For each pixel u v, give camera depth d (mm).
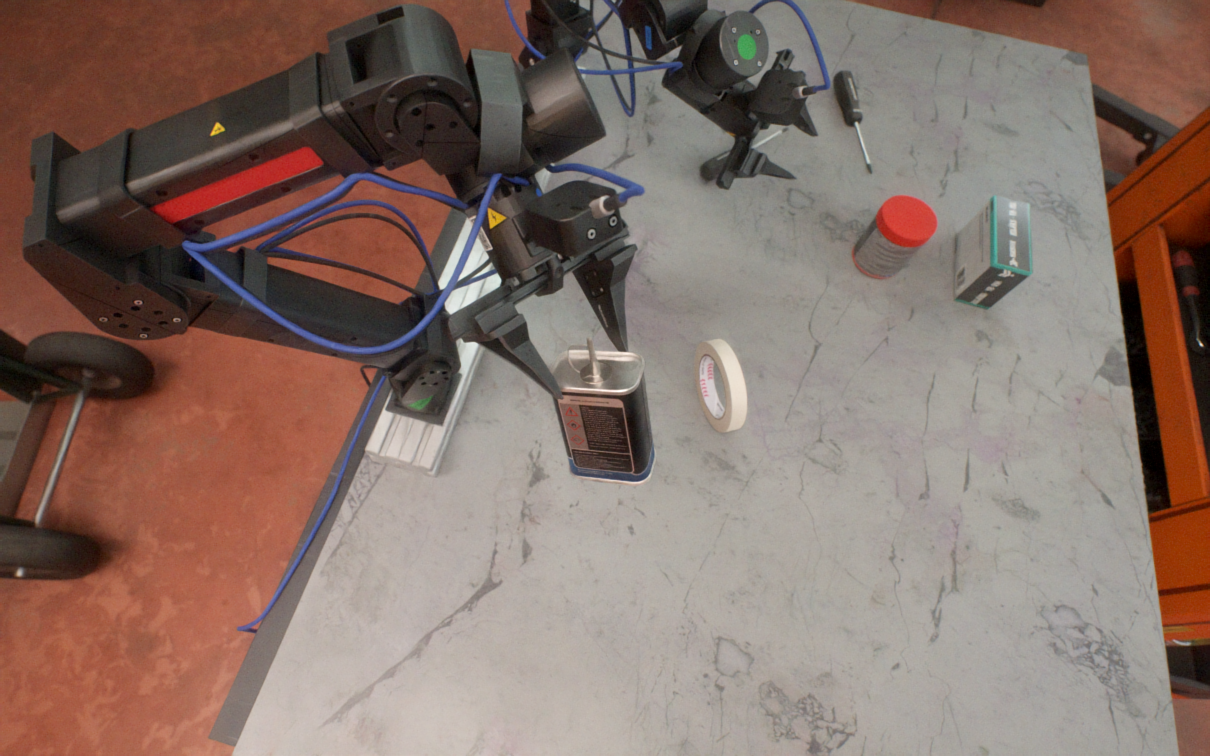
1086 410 849
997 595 737
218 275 409
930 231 844
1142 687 703
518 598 706
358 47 375
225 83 2189
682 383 832
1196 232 1100
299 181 396
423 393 675
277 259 1893
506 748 643
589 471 545
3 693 1375
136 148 380
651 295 889
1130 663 713
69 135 2051
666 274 906
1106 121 2225
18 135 2039
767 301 895
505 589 709
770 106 659
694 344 859
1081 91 1126
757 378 842
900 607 725
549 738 649
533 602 705
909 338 882
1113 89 2441
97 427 1641
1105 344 897
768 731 663
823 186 995
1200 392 1002
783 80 656
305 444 1653
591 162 989
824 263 930
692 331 867
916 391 847
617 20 1138
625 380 486
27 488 1565
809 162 1015
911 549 755
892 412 831
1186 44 2587
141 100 2133
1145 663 714
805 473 788
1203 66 2532
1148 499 1085
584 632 694
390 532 729
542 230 394
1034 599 738
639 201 960
